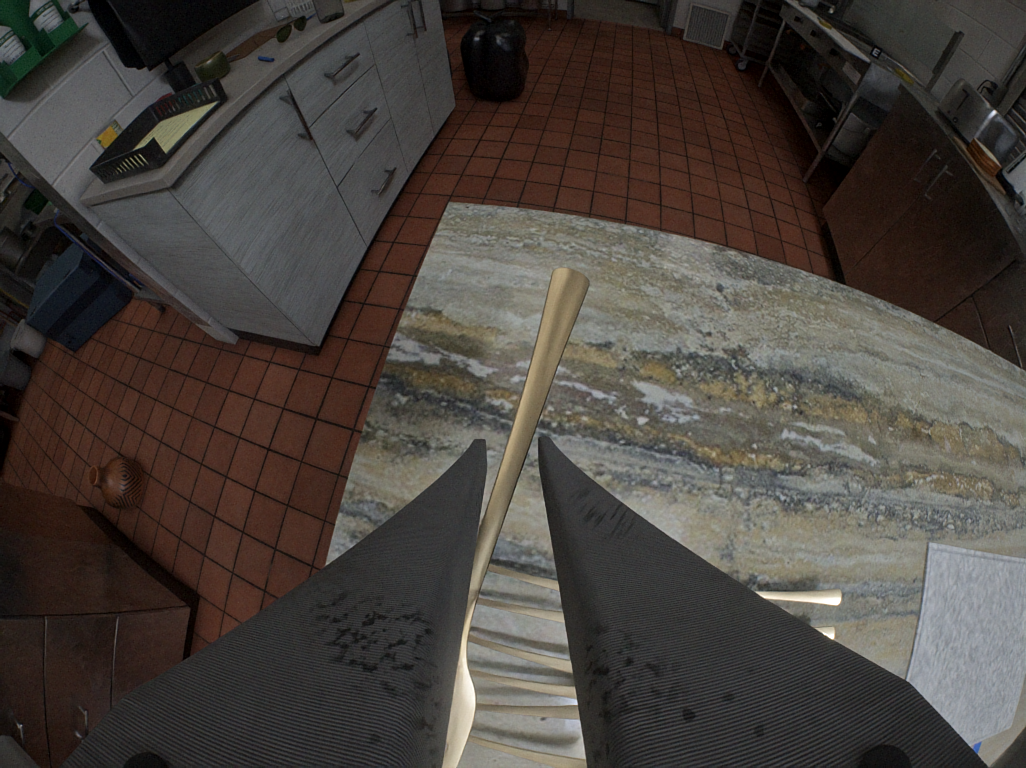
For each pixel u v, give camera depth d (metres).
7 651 0.232
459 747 0.070
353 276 1.448
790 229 1.486
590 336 0.362
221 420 1.259
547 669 0.254
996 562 0.205
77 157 0.508
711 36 2.347
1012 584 0.183
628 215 1.520
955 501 0.255
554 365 0.122
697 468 0.308
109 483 1.014
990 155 0.423
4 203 0.955
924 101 0.636
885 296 0.973
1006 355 0.438
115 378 1.382
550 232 0.414
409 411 0.342
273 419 1.250
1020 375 0.299
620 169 1.645
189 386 1.327
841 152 1.415
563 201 1.564
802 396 0.325
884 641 0.216
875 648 0.216
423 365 0.359
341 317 1.394
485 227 0.422
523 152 1.719
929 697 0.167
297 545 1.079
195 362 1.370
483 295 0.385
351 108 1.000
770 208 1.540
